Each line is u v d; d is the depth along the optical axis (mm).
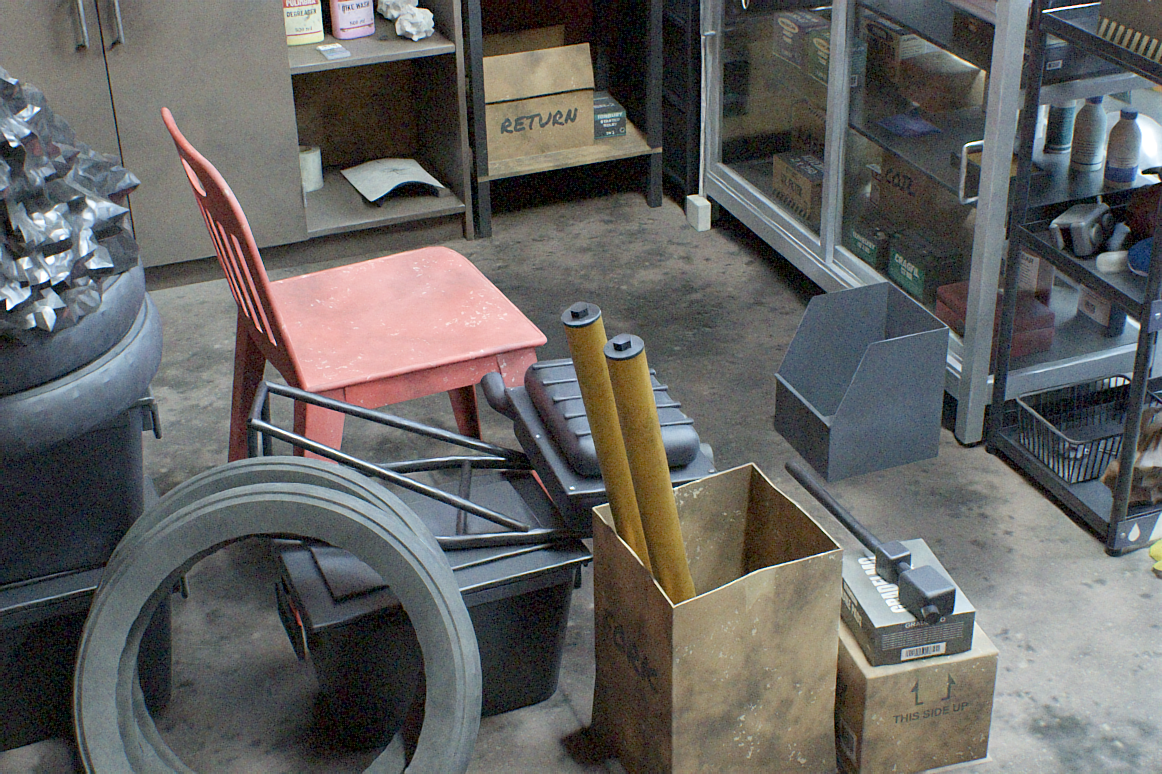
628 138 4401
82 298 2237
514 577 2511
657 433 2189
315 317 2948
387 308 2981
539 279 4052
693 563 2588
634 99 4558
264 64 3843
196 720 2677
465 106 4088
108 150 3801
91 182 2295
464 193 4191
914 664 2445
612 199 4468
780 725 2452
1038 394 3521
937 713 2480
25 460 2401
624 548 2374
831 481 3244
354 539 2334
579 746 2604
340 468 2446
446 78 4138
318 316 2951
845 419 3188
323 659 2517
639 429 2171
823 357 3383
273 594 2964
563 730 2637
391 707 2573
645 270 4084
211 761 2593
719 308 3898
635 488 2239
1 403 2223
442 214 4194
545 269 4100
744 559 2626
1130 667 2744
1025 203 3070
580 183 4568
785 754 2483
